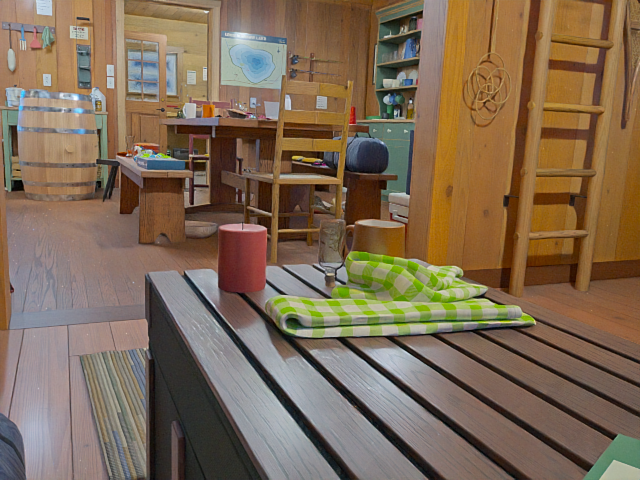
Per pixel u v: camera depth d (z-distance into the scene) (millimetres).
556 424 479
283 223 3781
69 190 5240
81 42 6123
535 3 2600
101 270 2816
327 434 446
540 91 2506
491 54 2556
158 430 855
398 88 6301
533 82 2517
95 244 3417
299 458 411
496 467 411
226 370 556
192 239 3707
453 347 660
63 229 3846
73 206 4925
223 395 503
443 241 2618
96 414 1397
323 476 391
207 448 549
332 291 785
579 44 2566
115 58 6283
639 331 2259
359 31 7353
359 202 4050
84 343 1872
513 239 2806
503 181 2715
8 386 1546
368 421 470
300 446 427
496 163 2679
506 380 563
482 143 2626
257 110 7015
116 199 5518
